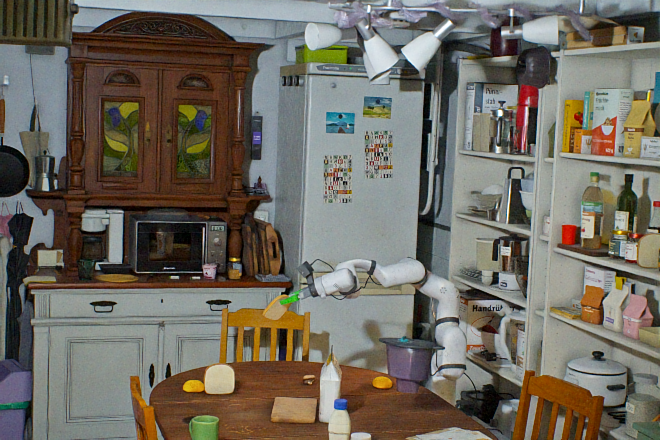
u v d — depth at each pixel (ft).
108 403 17.192
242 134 17.927
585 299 12.623
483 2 12.985
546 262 13.681
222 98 18.003
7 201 18.153
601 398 11.665
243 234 18.262
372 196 17.689
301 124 17.602
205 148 18.041
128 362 17.213
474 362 16.463
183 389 12.714
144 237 17.619
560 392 12.304
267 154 19.332
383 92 17.555
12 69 17.955
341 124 17.409
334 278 12.978
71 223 17.326
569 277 13.259
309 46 12.090
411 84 17.677
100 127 17.461
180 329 17.362
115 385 17.193
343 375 13.807
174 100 17.751
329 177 17.442
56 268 17.913
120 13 18.256
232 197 17.877
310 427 11.466
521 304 14.020
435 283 13.441
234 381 12.655
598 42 12.199
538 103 13.549
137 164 17.726
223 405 12.184
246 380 13.349
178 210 18.902
